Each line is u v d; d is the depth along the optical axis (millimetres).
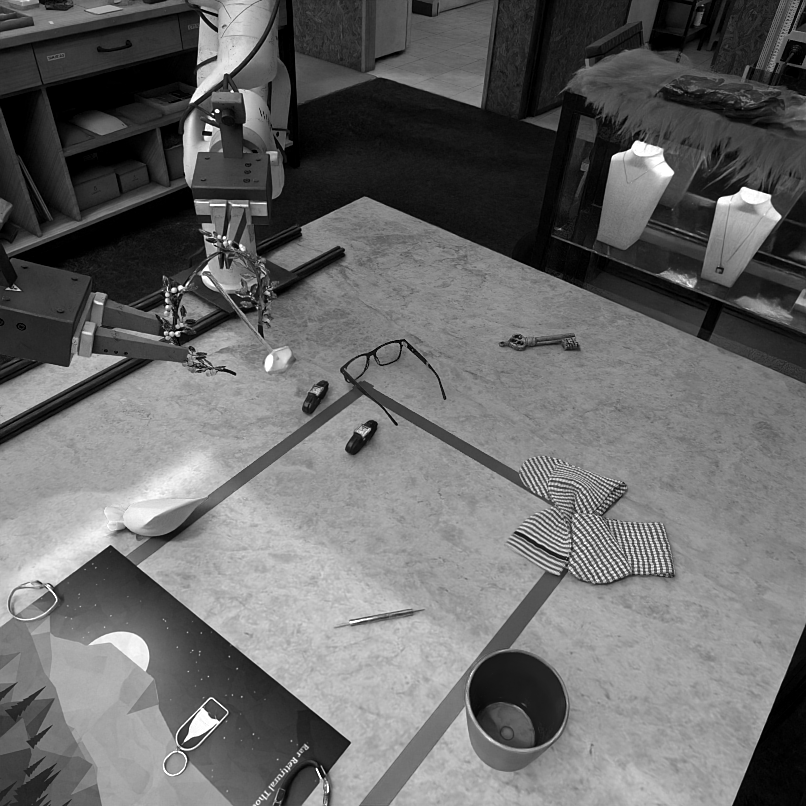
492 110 4616
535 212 3547
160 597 875
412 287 1440
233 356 1240
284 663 820
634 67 1856
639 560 948
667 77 1800
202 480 1022
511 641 857
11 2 2599
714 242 1844
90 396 1142
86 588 878
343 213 1665
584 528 959
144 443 1071
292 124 3612
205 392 1165
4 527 941
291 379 1202
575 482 1010
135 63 2794
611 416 1177
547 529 979
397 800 717
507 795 726
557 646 856
